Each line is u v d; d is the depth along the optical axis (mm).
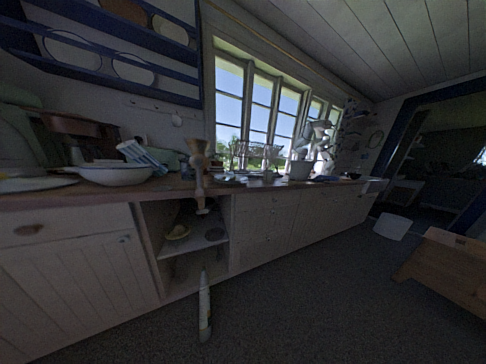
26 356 368
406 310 659
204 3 674
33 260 299
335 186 861
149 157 512
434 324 607
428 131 2775
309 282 777
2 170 375
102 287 396
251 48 811
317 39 910
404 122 1488
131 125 716
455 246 628
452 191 2342
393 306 674
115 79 557
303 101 1220
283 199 651
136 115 711
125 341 483
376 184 1133
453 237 716
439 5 678
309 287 745
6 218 258
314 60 1092
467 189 2207
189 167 527
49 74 543
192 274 674
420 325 599
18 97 445
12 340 338
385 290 760
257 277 785
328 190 836
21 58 459
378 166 1729
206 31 688
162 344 482
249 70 883
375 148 1761
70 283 351
